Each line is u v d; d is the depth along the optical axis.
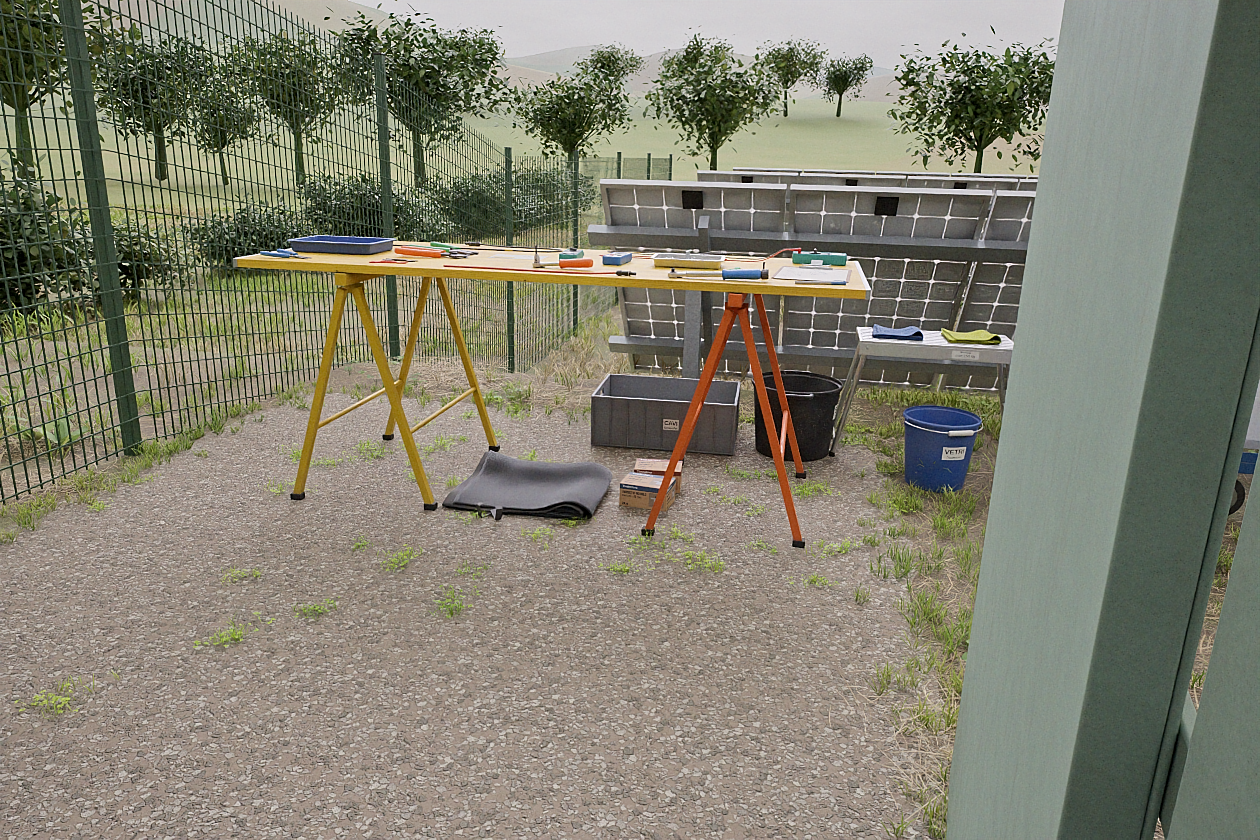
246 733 1.846
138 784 1.691
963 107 39.863
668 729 1.892
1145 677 0.447
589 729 1.886
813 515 3.051
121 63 48.103
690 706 1.973
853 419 4.107
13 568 2.533
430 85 40.881
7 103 36.255
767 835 1.602
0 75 35.136
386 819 1.618
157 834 1.570
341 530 2.838
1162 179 0.435
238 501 3.050
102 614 2.297
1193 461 0.414
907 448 3.337
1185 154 0.392
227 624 2.264
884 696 2.016
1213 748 0.370
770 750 1.833
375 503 3.061
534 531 2.866
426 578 2.534
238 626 2.256
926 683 2.082
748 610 2.398
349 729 1.866
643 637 2.251
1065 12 1.299
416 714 1.922
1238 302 0.392
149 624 2.255
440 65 39.013
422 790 1.694
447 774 1.739
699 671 2.108
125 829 1.579
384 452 3.575
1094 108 0.766
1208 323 0.398
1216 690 0.371
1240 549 0.361
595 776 1.743
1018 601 0.860
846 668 2.136
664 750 1.825
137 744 1.804
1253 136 0.374
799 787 1.727
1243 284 0.389
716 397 3.977
